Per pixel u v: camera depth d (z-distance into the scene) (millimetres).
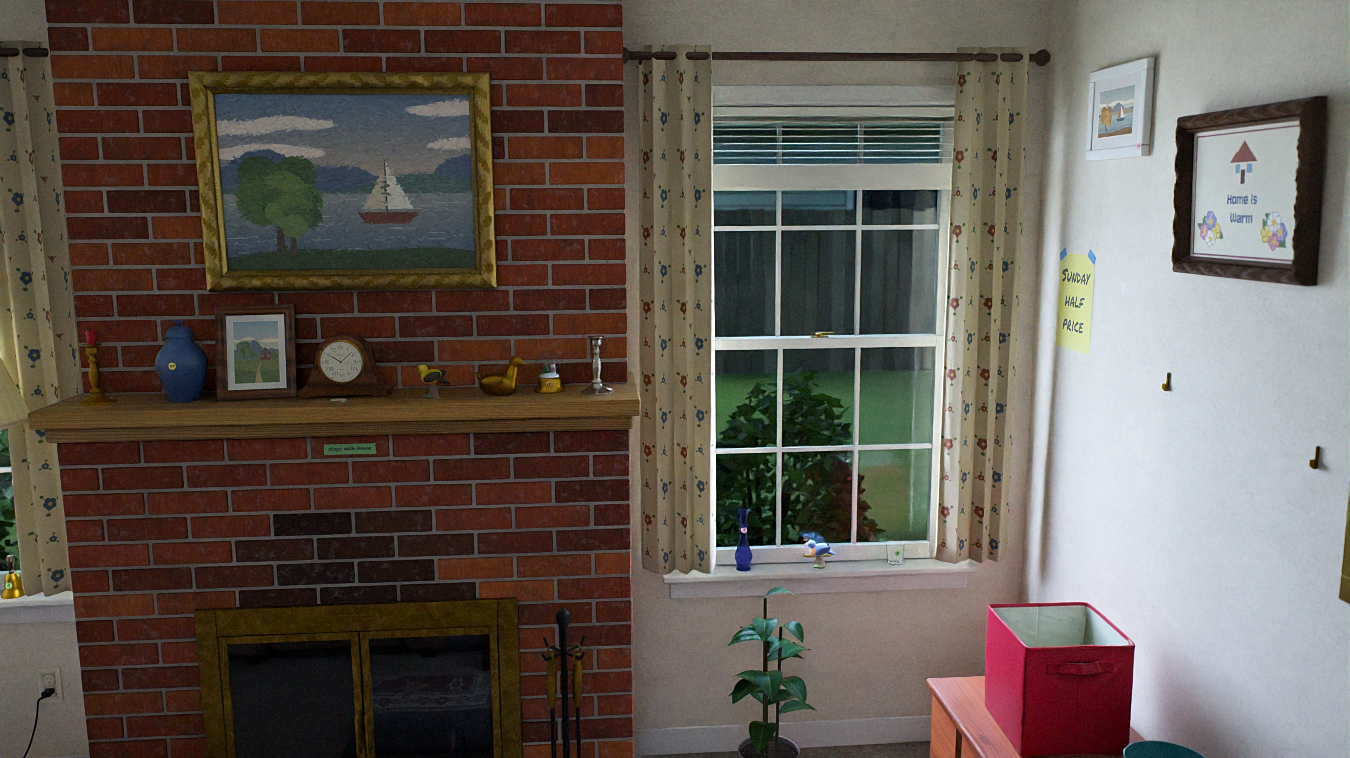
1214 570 2395
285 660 3254
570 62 2854
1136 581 2739
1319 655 2054
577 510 2872
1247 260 2226
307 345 2917
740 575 3341
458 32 2817
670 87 3034
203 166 2776
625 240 2947
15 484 3034
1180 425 2521
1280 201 2115
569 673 2955
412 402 2747
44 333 3001
